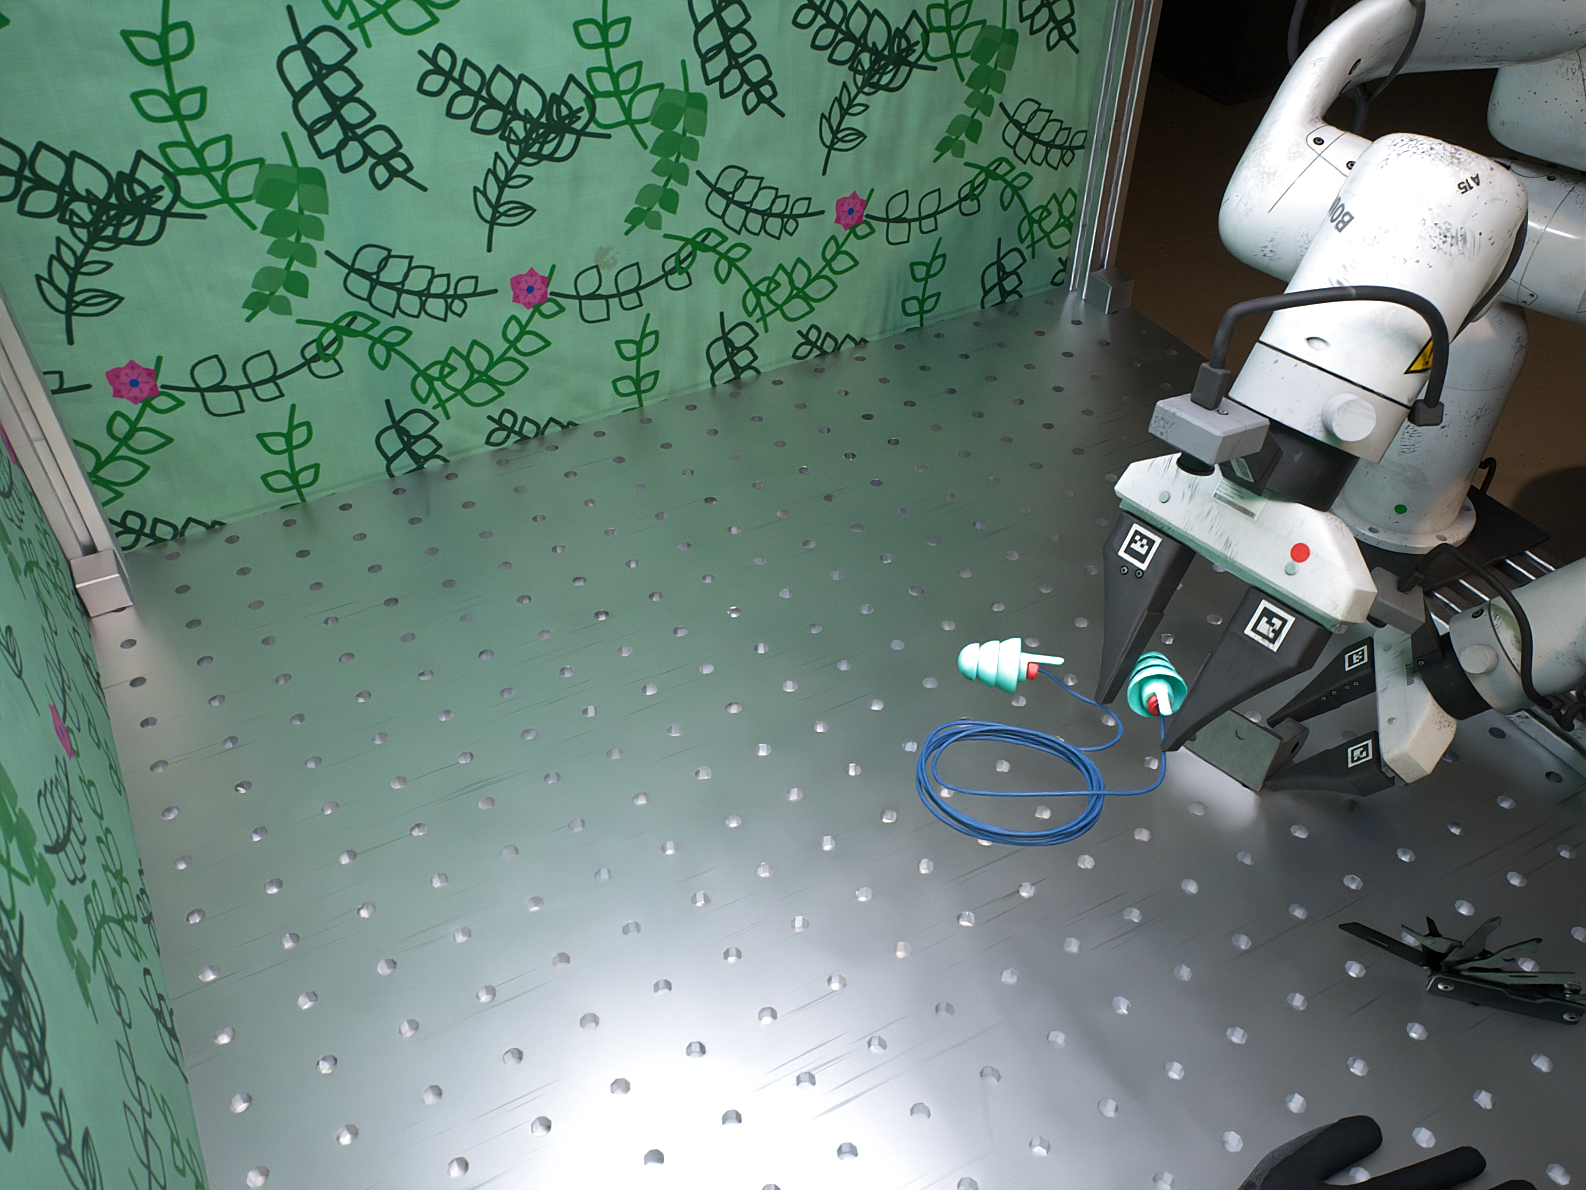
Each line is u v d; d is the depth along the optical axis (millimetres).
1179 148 4090
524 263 1231
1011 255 1521
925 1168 789
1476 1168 779
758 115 1257
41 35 950
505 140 1154
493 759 1027
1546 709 876
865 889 941
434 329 1227
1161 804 996
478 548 1219
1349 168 643
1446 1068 840
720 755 1031
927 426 1369
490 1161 792
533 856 958
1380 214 575
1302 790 1007
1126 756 1032
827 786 1008
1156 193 3857
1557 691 874
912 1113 825
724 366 1415
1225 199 679
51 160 999
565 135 1177
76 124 993
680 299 1338
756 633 1135
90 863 768
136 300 1086
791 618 1149
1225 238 685
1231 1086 829
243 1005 869
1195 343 3236
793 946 902
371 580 1185
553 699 1075
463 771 1018
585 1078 831
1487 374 1041
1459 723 1060
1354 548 618
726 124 1247
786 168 1307
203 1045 849
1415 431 1089
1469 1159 780
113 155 1016
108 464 1156
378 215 1139
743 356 1419
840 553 1215
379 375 1228
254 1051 845
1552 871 953
